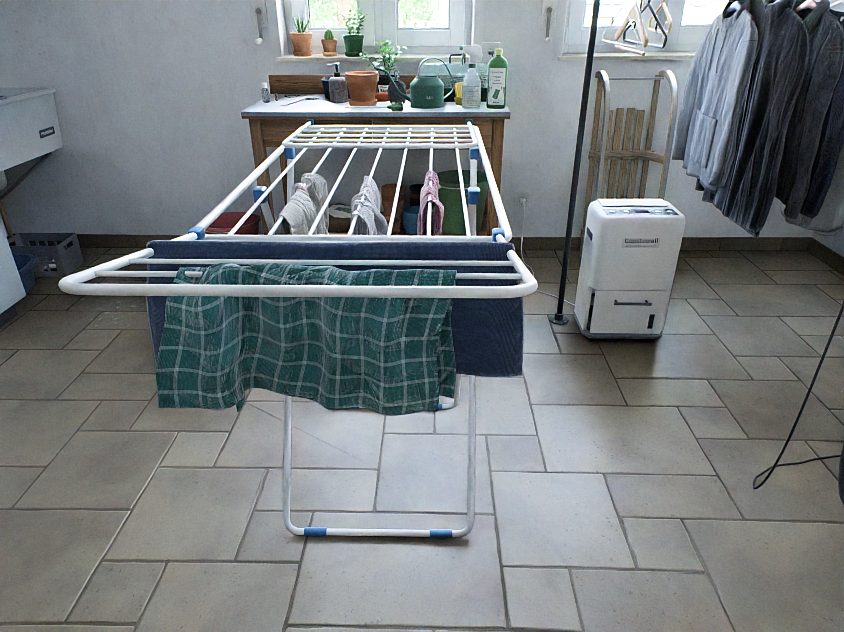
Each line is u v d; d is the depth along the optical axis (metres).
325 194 1.417
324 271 0.692
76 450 1.960
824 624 1.414
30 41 3.058
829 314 2.764
